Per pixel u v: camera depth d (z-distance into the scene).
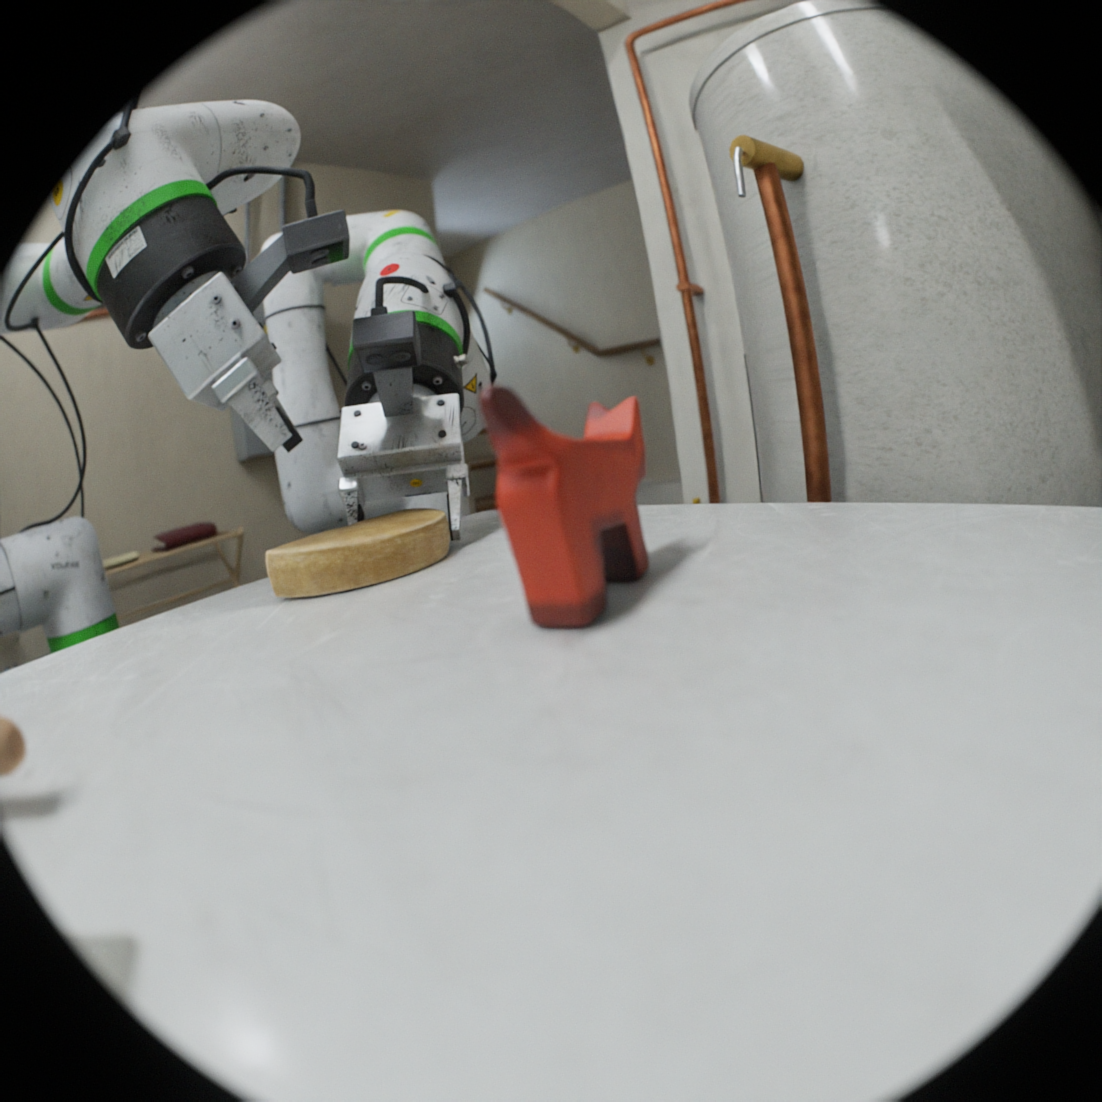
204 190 0.244
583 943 0.066
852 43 0.283
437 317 0.439
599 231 2.805
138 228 0.210
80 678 0.197
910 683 0.118
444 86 1.456
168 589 1.542
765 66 0.355
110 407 1.324
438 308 0.443
